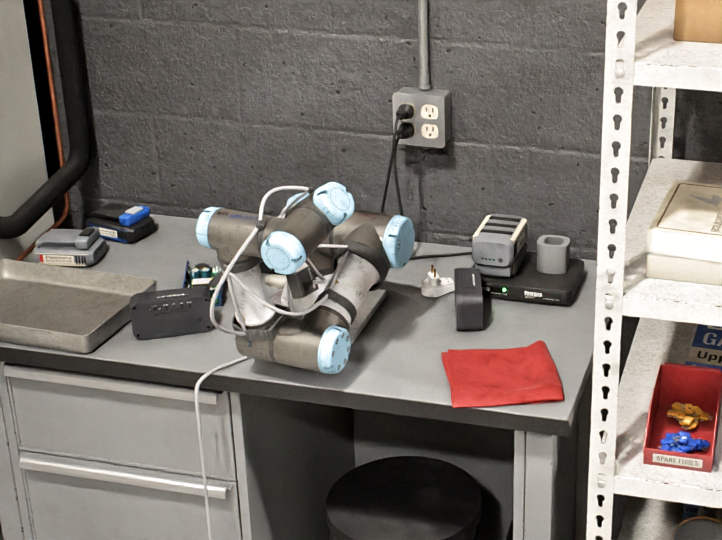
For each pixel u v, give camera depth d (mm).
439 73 2436
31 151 2537
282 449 2283
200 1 2490
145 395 2116
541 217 2503
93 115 2643
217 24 2501
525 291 2261
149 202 2694
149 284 2255
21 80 2481
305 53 2482
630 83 1652
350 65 2471
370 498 2364
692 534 2178
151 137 2632
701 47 1723
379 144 2521
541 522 2034
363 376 2016
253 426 2142
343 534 2266
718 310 1749
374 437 2668
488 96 2431
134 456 2172
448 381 2005
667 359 2233
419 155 2511
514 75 2403
